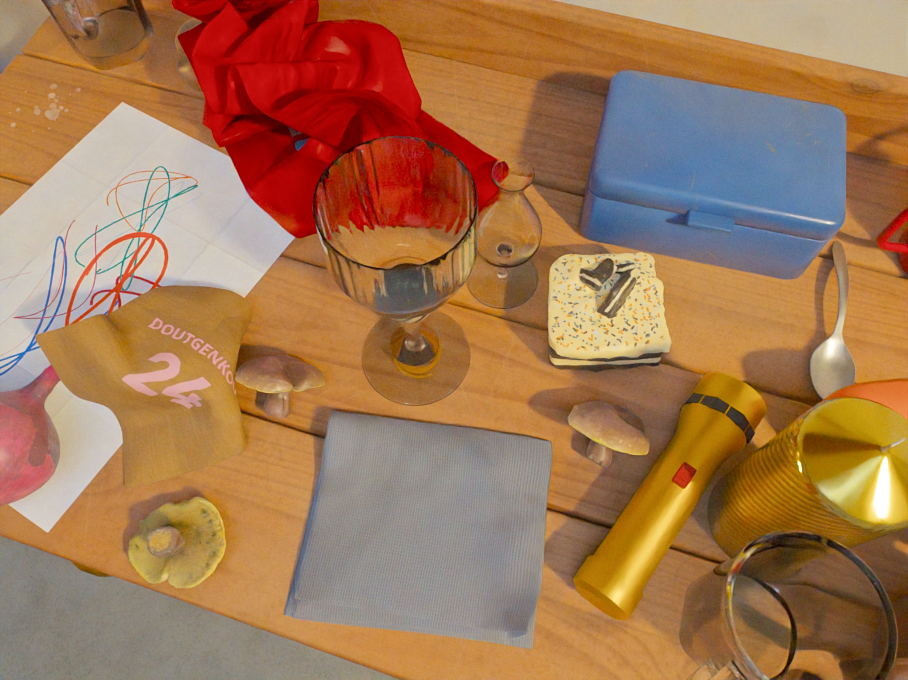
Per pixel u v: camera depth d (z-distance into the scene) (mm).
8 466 412
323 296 527
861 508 323
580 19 556
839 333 501
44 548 449
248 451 475
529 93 615
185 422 466
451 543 444
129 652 1210
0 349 507
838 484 326
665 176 482
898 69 530
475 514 449
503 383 497
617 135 498
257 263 539
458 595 430
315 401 491
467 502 452
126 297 526
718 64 549
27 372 500
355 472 461
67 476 467
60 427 482
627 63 575
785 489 350
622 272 483
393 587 431
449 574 435
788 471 345
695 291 529
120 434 480
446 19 592
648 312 476
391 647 423
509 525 439
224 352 459
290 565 443
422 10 592
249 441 478
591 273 477
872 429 331
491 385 496
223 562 444
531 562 427
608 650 422
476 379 498
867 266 542
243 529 453
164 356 444
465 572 436
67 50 637
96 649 1212
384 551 441
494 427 483
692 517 456
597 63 584
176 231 551
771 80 547
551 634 426
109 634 1223
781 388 495
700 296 527
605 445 432
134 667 1200
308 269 537
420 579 433
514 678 416
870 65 534
